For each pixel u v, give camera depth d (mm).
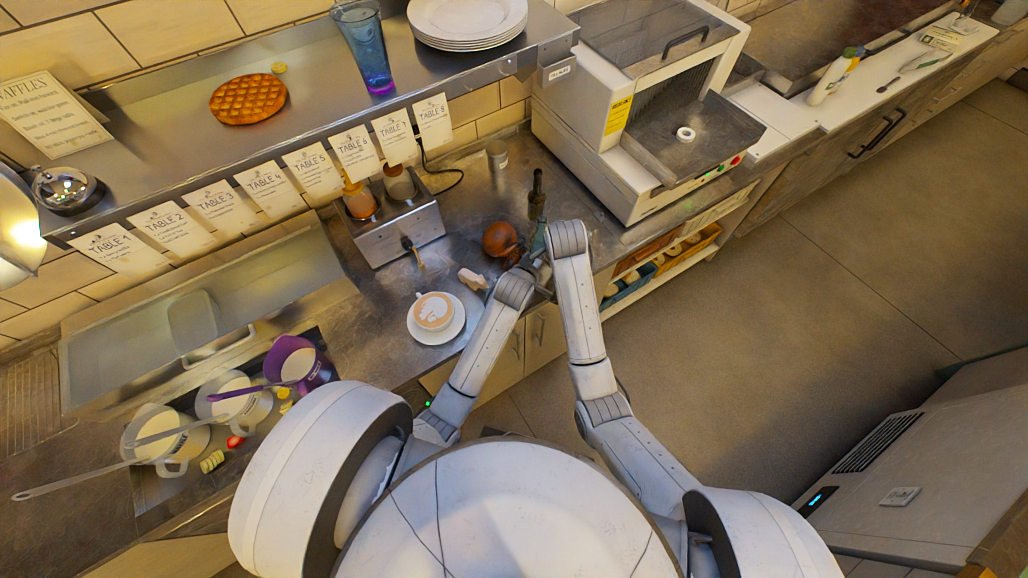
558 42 861
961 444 1170
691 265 2008
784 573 310
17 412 956
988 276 2098
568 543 288
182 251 738
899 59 1575
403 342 1023
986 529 843
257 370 1060
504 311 809
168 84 777
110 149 704
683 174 1063
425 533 293
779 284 2102
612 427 656
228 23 763
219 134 717
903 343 1926
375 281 1116
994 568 764
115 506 851
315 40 857
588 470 341
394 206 1045
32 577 791
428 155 1281
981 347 1907
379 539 304
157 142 710
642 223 1197
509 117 1349
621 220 1174
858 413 1769
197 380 985
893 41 1549
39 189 596
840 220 2302
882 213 2321
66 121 674
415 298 1086
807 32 1551
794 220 2310
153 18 702
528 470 326
